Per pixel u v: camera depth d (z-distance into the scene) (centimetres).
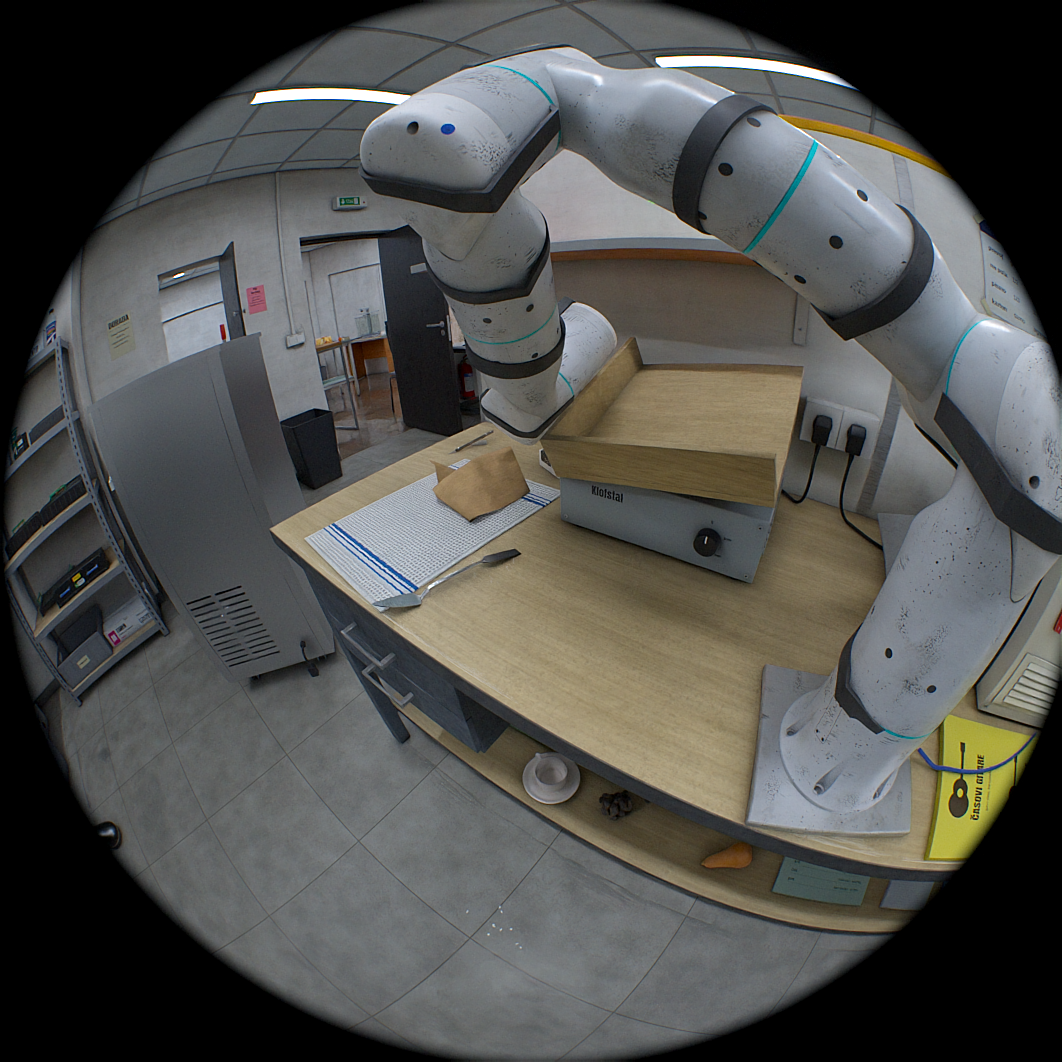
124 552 139.4
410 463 100.4
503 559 65.5
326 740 122.6
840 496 68.5
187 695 130.0
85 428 116.0
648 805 87.0
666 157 15.4
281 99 82.6
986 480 12.7
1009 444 10.6
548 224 81.2
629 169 17.3
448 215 19.6
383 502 83.1
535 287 31.2
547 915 76.6
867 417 59.3
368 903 75.8
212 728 118.9
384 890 80.3
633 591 57.7
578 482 65.9
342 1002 42.2
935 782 24.7
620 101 13.8
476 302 30.2
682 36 68.9
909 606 20.2
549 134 17.2
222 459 95.6
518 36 82.3
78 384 103.8
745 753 35.3
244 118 87.0
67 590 101.5
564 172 71.5
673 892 78.8
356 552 68.1
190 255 167.6
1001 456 11.6
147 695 124.5
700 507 54.9
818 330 61.2
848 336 19.0
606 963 62.6
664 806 34.4
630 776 35.0
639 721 40.2
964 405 14.6
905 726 20.6
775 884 61.4
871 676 23.5
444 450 106.3
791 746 32.3
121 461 77.1
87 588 113.3
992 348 11.1
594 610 54.9
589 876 86.1
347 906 73.6
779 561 61.0
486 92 13.5
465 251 24.2
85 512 126.6
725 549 55.5
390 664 74.3
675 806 33.3
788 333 65.3
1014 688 23.3
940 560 17.4
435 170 16.1
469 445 108.2
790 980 41.4
